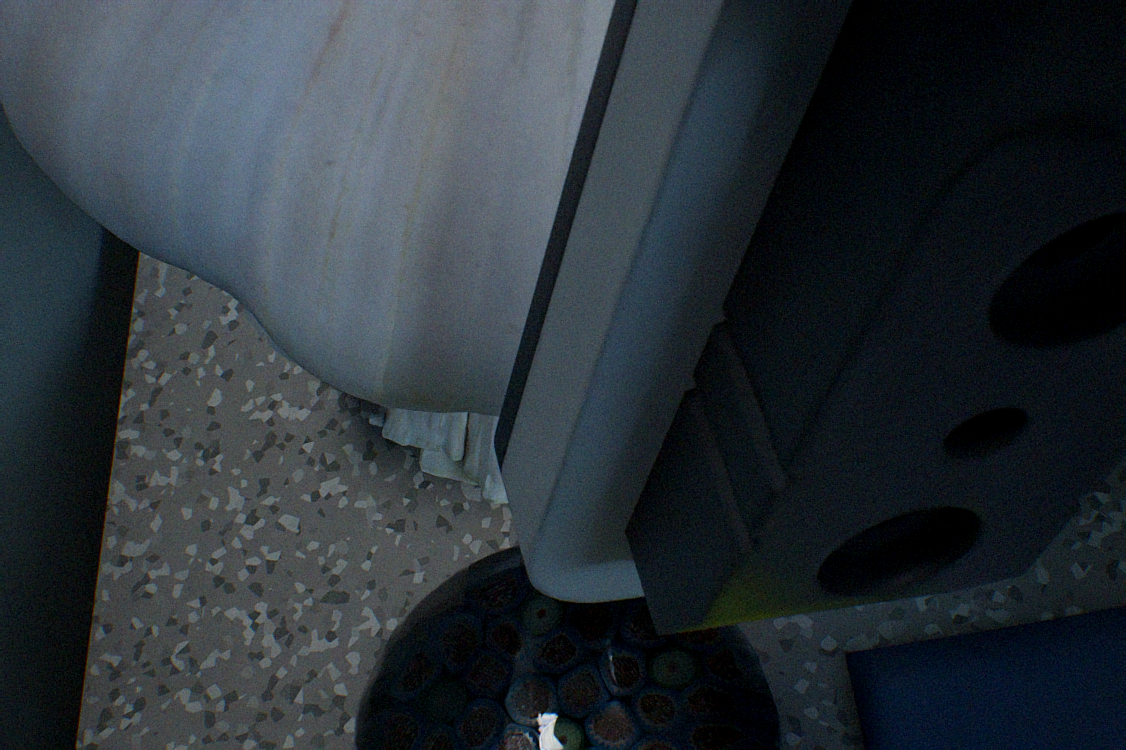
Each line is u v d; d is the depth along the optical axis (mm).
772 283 51
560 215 59
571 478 63
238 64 67
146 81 68
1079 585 266
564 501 64
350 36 65
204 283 336
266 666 294
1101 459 57
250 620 299
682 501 61
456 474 125
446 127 65
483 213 68
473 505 299
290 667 293
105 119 70
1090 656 258
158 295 337
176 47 66
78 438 339
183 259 78
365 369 76
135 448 322
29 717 309
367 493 305
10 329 317
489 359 74
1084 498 273
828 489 54
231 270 76
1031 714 257
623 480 64
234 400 321
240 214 72
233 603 302
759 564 57
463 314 72
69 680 324
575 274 58
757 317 53
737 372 55
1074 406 53
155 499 316
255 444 316
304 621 296
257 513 309
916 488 55
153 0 65
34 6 68
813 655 272
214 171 70
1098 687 256
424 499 302
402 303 71
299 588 300
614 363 57
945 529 62
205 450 318
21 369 320
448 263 69
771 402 52
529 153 66
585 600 72
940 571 62
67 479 332
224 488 313
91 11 66
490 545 294
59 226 341
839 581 62
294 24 65
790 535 56
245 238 73
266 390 321
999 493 57
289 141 68
